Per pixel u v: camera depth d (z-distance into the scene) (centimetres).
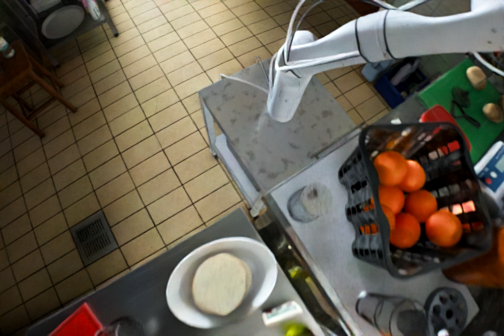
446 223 42.3
